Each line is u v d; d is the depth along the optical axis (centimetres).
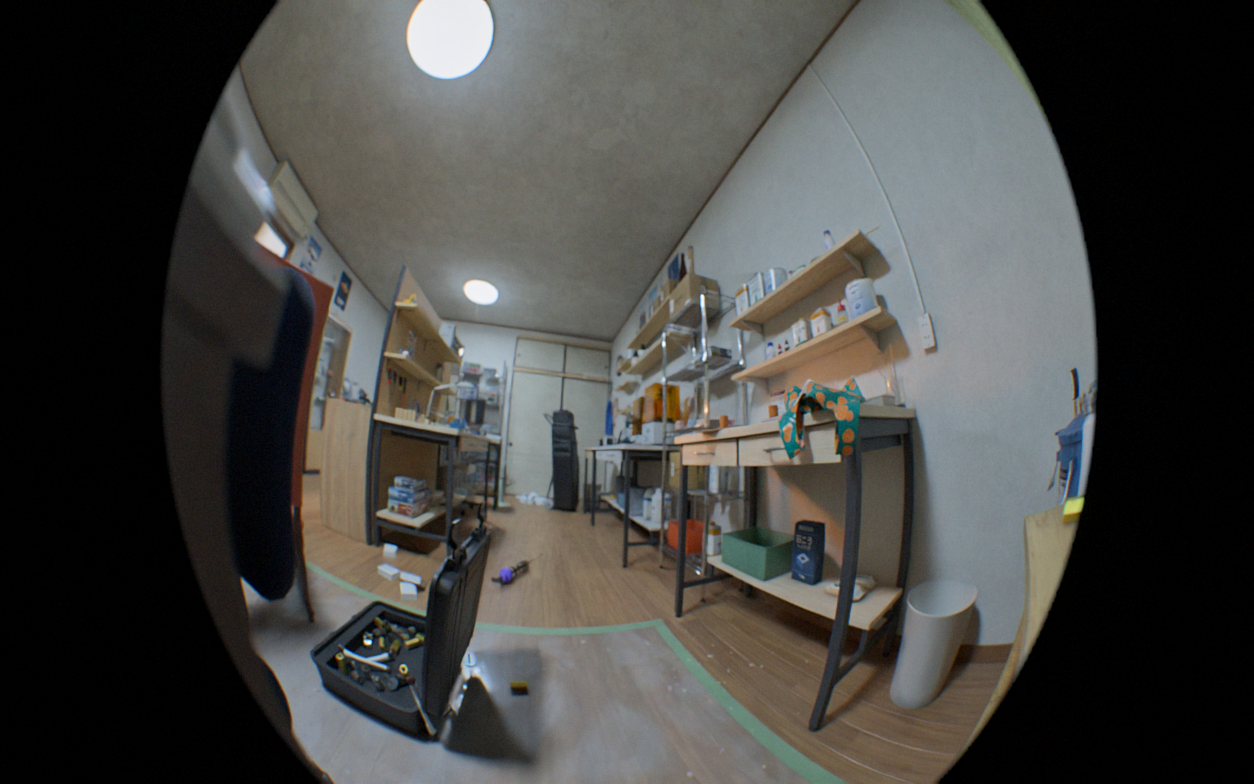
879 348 78.1
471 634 62.5
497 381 441.5
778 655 69.3
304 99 59.0
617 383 451.0
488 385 410.7
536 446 442.0
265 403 10.4
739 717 45.5
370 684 28.1
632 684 65.0
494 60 108.1
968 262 41.0
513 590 121.7
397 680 34.9
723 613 108.3
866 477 78.2
